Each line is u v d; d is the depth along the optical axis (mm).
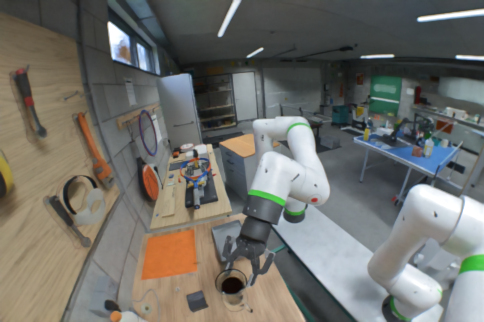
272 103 7048
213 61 5749
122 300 440
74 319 206
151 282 586
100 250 453
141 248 766
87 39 502
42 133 256
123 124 875
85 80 525
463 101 2827
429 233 219
